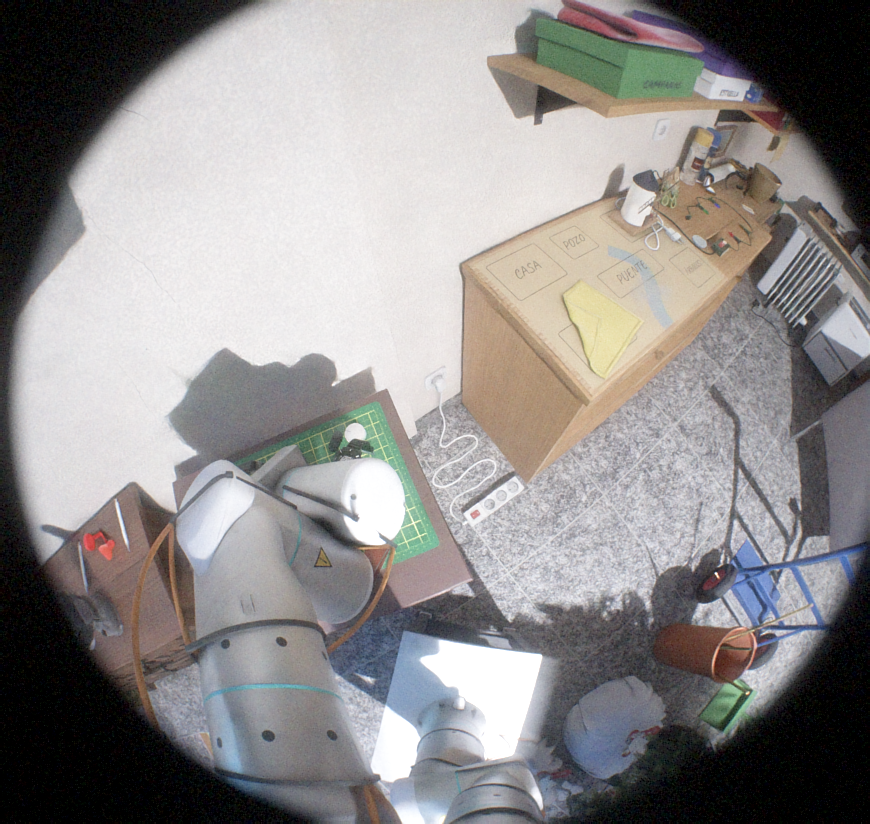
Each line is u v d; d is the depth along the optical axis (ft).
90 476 1.906
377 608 2.049
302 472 1.505
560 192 2.942
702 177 3.523
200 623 0.676
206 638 0.615
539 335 2.604
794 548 4.103
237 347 2.024
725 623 3.803
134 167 0.893
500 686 2.341
